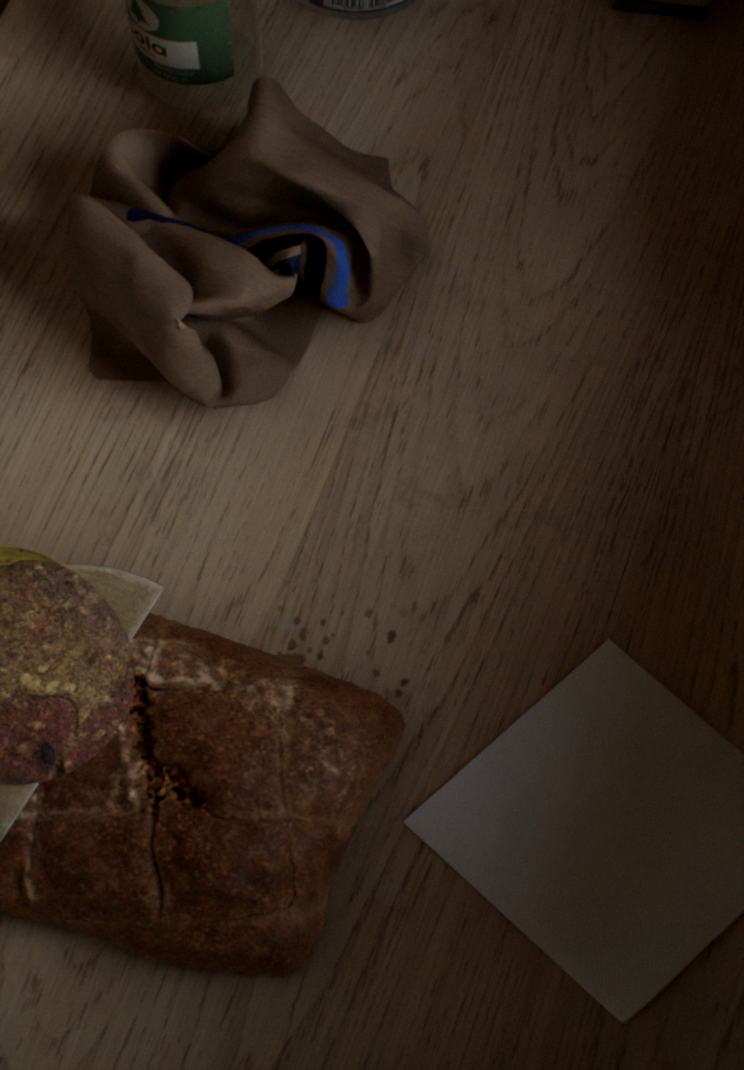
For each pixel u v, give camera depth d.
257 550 0.804
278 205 0.832
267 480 0.817
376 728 0.737
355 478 0.818
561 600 0.796
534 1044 0.723
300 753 0.716
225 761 0.708
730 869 0.749
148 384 0.836
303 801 0.710
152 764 0.719
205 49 0.842
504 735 0.771
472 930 0.741
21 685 0.678
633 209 0.874
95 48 0.908
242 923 0.704
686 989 0.732
